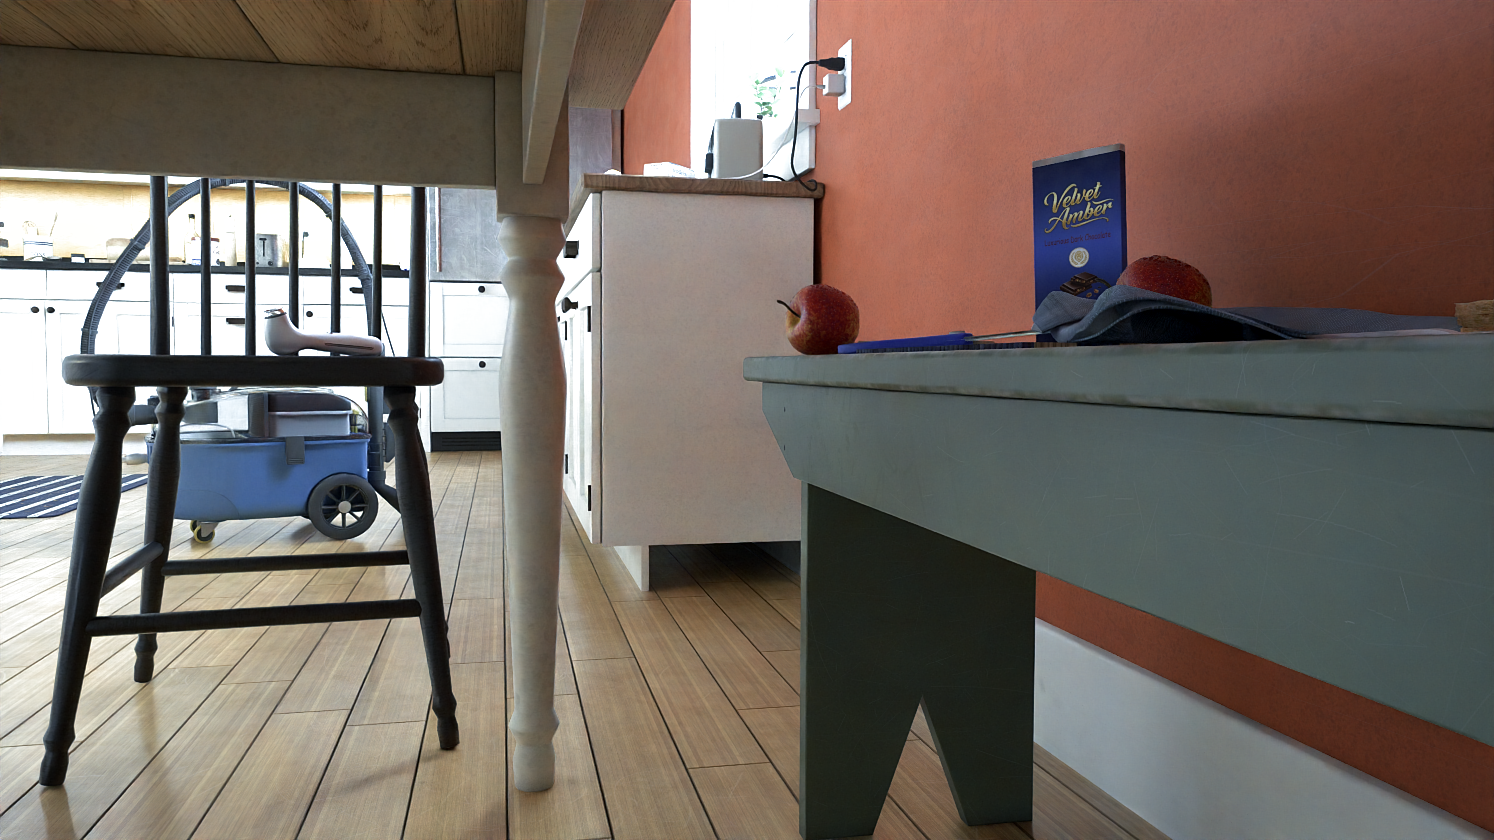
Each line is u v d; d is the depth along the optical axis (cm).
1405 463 31.6
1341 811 82.2
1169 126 105.0
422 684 150.8
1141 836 103.3
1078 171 91.6
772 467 217.6
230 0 87.7
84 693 146.9
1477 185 72.4
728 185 211.0
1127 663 111.4
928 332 164.0
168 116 103.5
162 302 148.4
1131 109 111.3
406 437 126.4
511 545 111.7
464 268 544.1
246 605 200.0
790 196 215.0
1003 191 139.4
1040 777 117.7
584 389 239.7
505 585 218.5
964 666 104.1
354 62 105.1
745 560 247.5
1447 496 30.3
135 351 523.7
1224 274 97.2
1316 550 35.1
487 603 202.0
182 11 90.5
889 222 180.1
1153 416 43.7
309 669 158.2
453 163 109.2
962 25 151.6
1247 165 94.2
